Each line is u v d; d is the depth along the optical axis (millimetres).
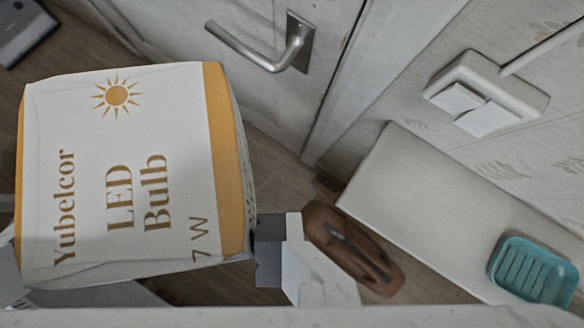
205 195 91
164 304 1189
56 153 92
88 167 91
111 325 61
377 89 434
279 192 1462
